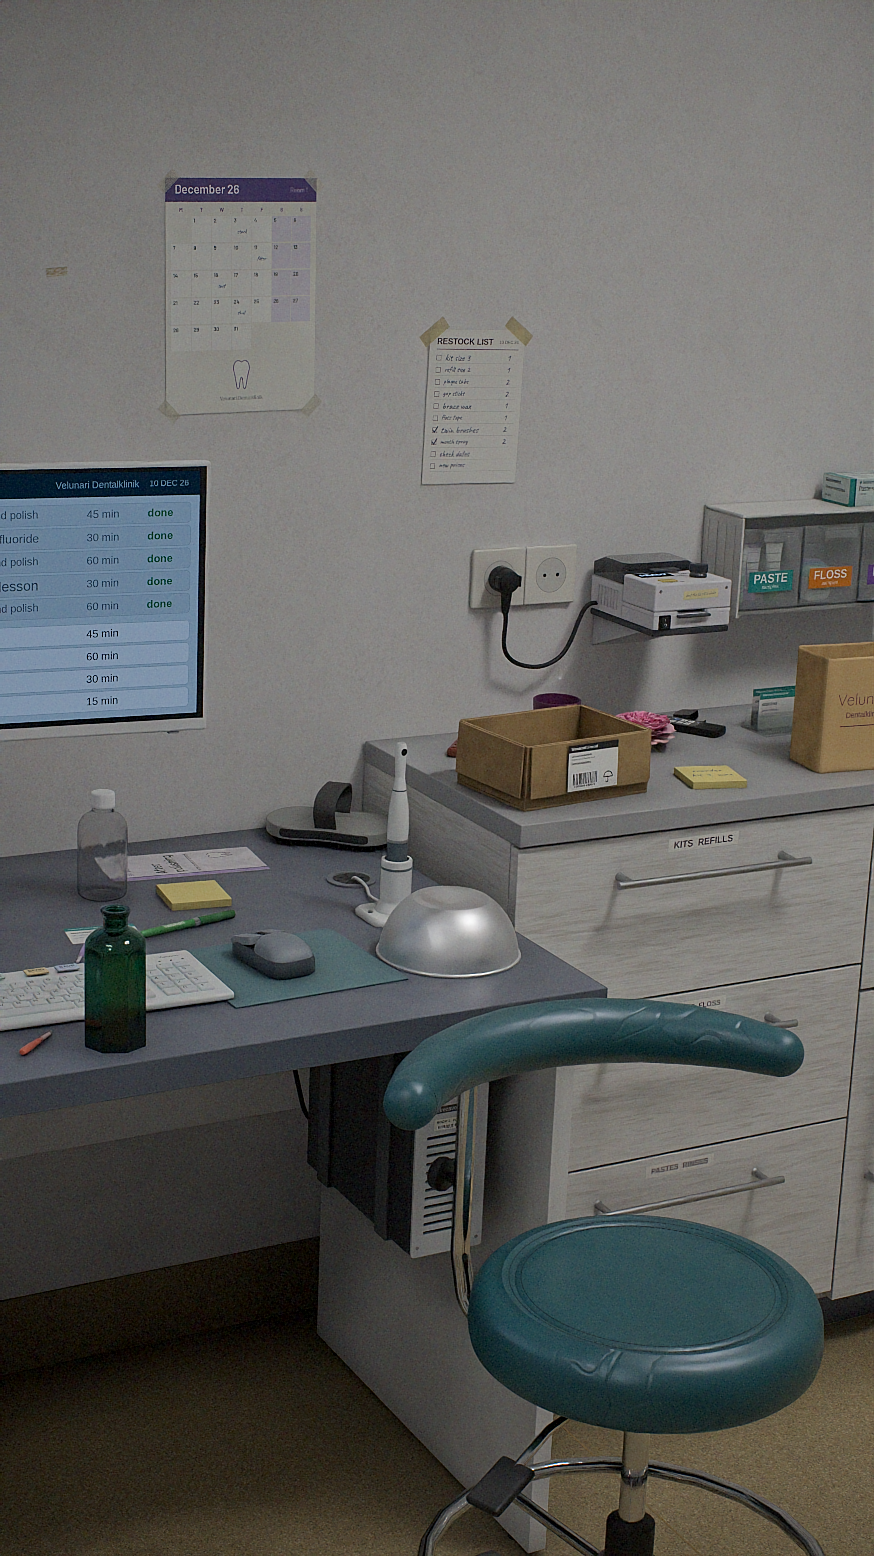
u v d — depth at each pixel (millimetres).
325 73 3096
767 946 3254
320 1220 3430
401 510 3308
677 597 3347
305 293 3158
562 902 3073
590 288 3362
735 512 3482
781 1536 3044
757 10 3378
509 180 3260
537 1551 2991
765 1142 3342
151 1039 2569
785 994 3291
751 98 3409
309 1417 3272
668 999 3195
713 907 3193
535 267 3312
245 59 3040
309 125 3103
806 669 3311
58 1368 3369
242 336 3131
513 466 3373
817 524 3648
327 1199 3402
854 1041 3378
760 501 3588
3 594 2745
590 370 3396
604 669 3535
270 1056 2583
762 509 3516
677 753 3373
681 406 3484
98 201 2996
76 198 2981
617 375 3419
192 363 3107
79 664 2801
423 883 3119
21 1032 2573
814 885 3267
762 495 3592
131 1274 3408
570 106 3276
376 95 3137
